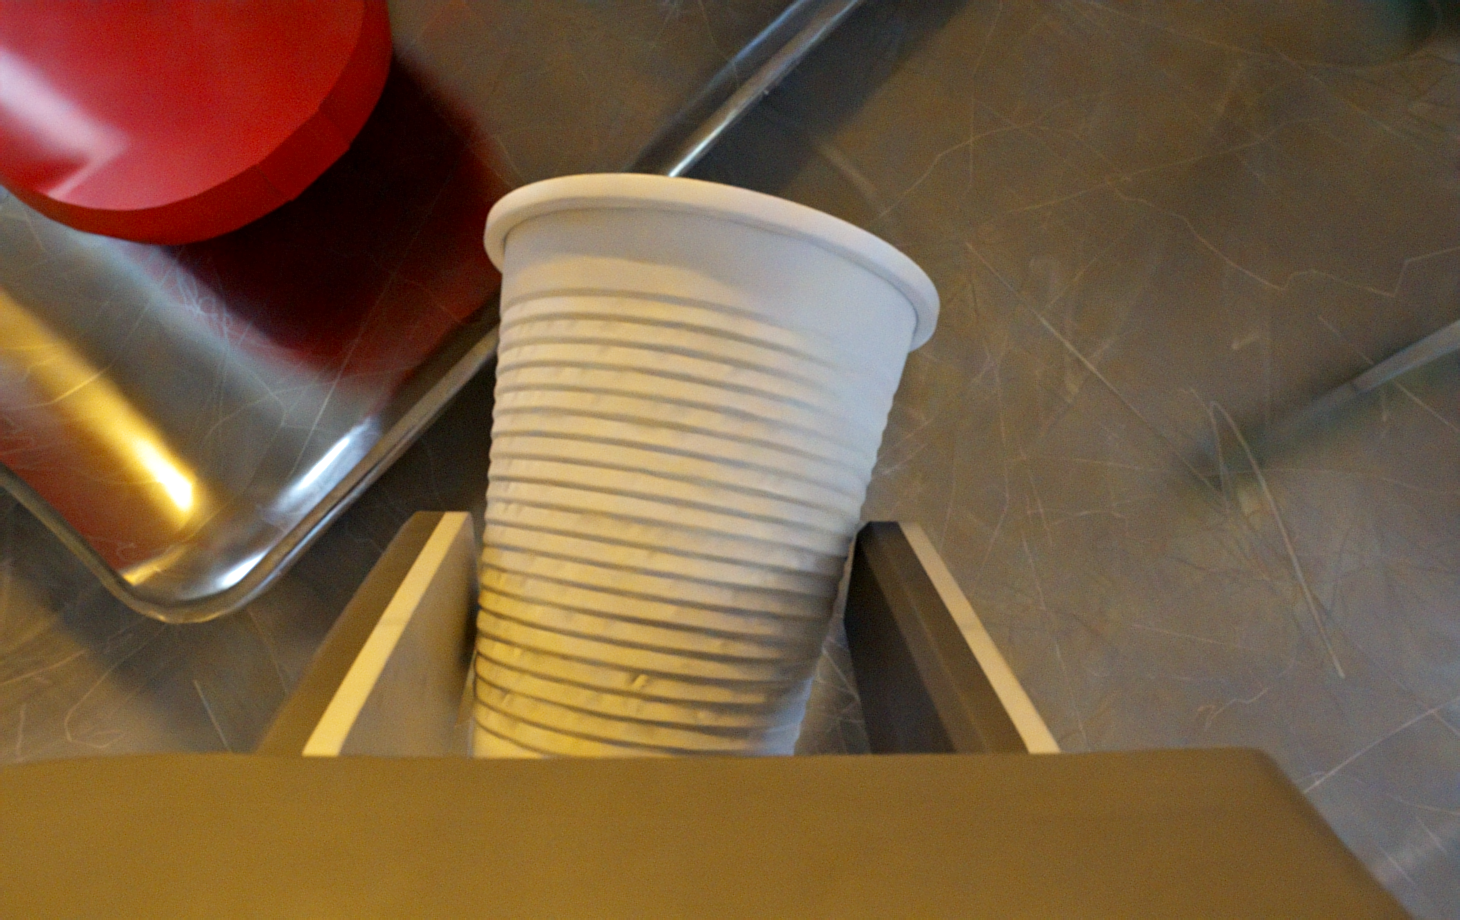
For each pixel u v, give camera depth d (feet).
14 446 0.494
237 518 0.514
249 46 0.537
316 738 0.236
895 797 0.186
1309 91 0.577
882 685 0.347
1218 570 0.493
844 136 0.585
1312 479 0.504
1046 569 0.498
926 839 0.176
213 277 0.574
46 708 0.508
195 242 0.583
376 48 0.536
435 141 0.593
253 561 0.474
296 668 0.506
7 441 0.494
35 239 0.589
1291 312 0.533
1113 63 0.591
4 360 0.543
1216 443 0.513
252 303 0.567
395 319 0.557
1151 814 0.185
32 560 0.534
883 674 0.346
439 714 0.340
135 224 0.507
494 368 0.552
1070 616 0.490
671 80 0.596
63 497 0.481
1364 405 0.514
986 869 0.171
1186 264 0.546
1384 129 0.565
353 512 0.531
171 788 0.172
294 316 0.562
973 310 0.545
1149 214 0.557
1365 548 0.491
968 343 0.539
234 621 0.516
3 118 0.538
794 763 0.192
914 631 0.316
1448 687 0.468
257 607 0.518
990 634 0.490
